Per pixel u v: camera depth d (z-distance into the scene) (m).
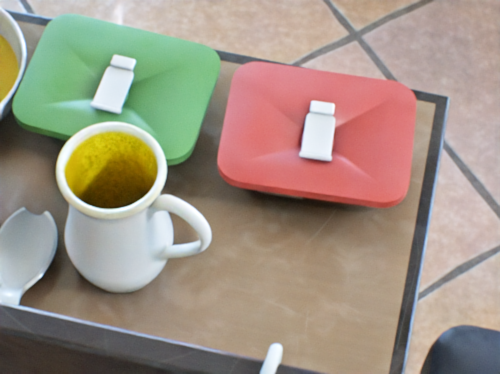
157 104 0.957
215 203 0.981
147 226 0.861
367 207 0.984
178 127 0.947
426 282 1.895
